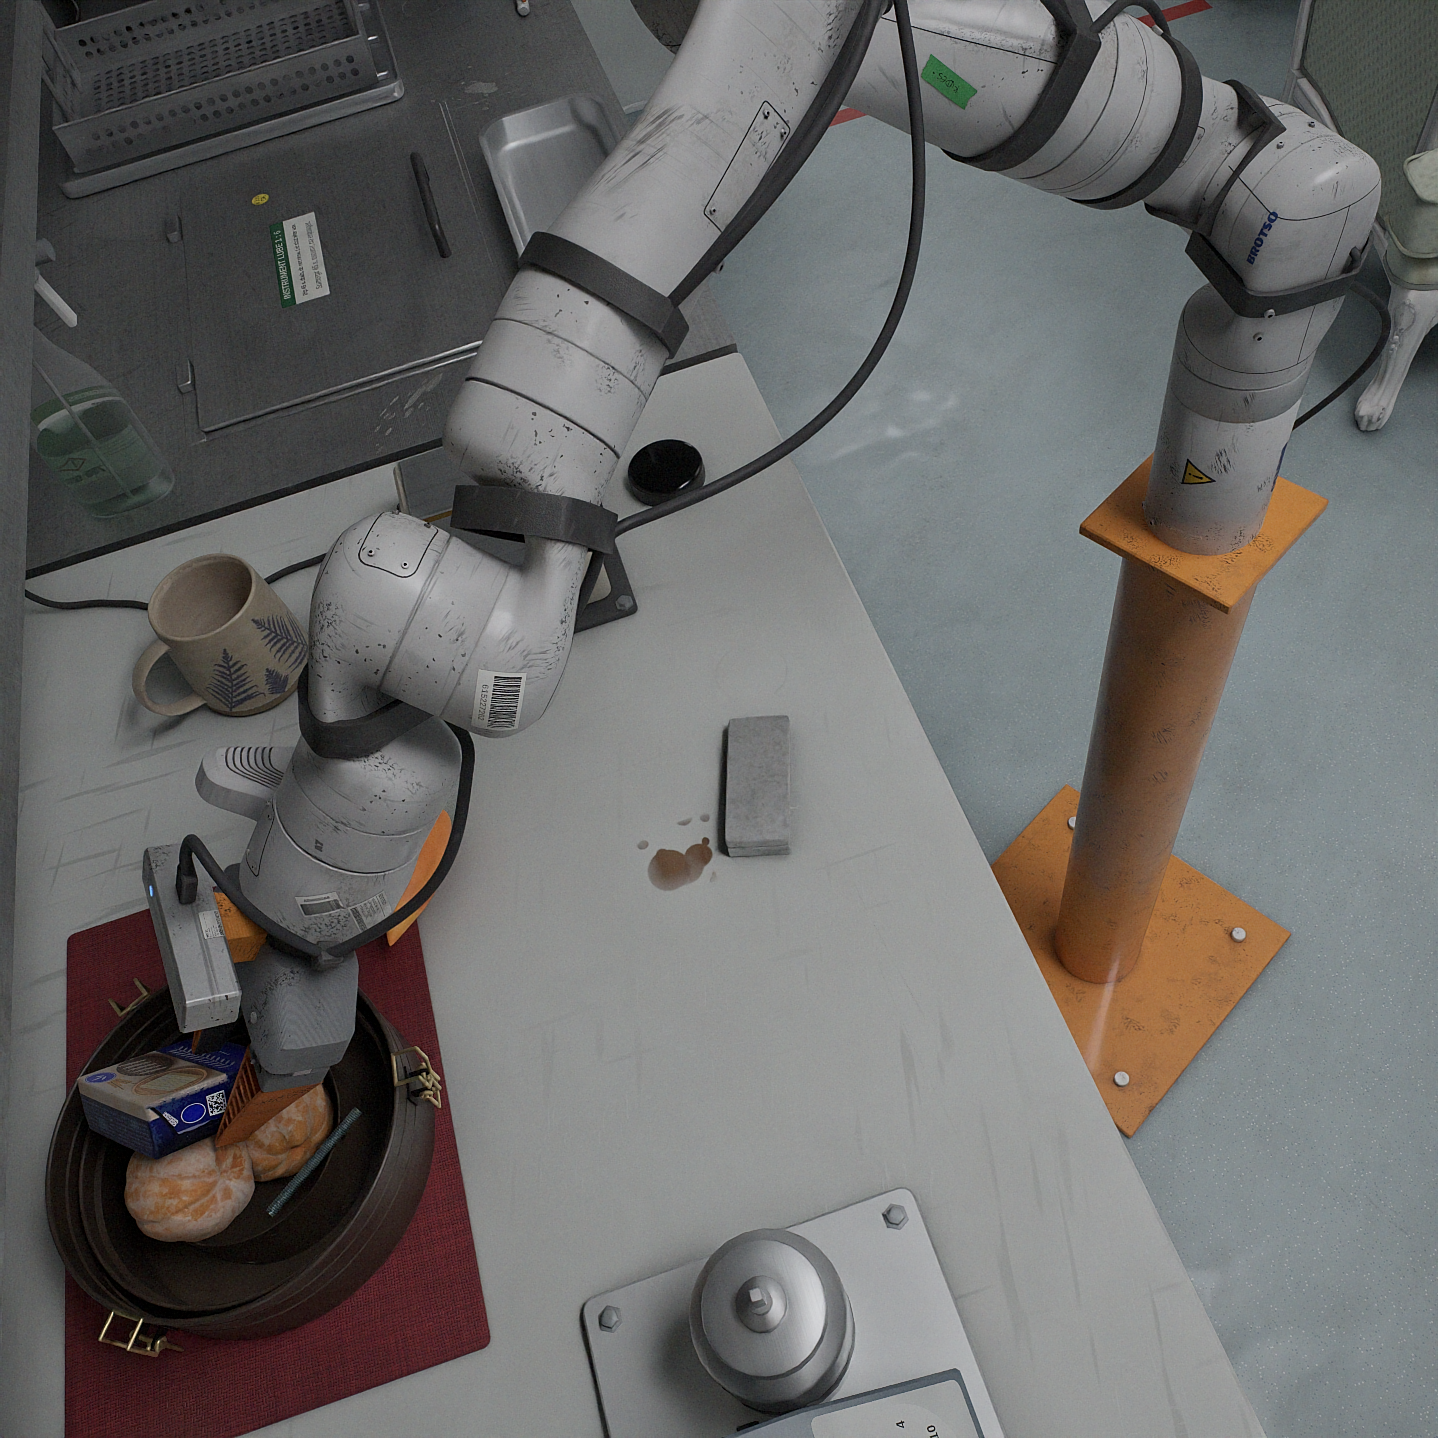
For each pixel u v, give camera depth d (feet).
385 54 5.079
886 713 3.032
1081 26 1.965
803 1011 2.654
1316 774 6.079
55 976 2.957
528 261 1.640
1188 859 5.933
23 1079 2.823
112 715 3.375
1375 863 5.793
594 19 8.778
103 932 2.996
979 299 8.282
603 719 3.140
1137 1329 2.245
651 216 1.610
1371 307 7.739
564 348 1.607
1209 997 5.521
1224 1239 5.028
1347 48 6.990
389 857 1.850
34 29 2.502
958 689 6.636
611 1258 2.437
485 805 3.050
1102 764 4.269
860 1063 2.576
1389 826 5.882
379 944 2.874
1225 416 2.906
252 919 1.845
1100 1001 5.579
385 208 4.446
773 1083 2.579
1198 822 6.029
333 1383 2.377
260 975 2.005
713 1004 2.690
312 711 1.692
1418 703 6.211
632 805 2.991
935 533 7.242
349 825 1.784
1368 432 7.200
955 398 7.814
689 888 2.850
